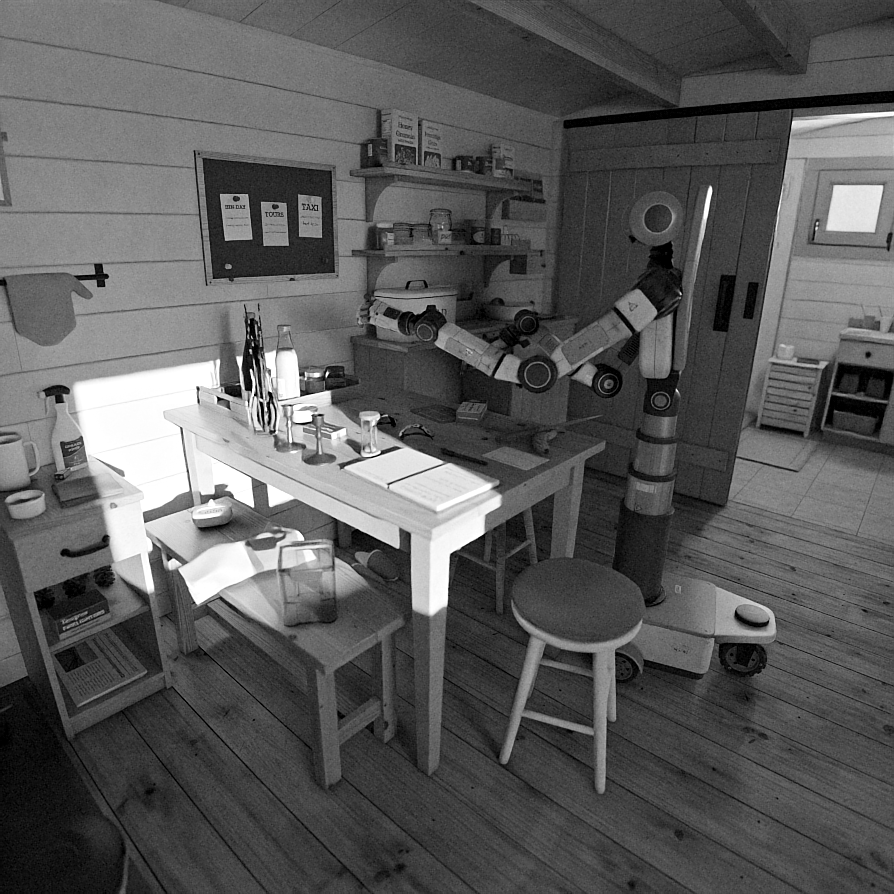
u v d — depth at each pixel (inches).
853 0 78.17
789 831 51.59
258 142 76.19
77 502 56.14
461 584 90.87
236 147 74.10
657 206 56.32
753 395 182.62
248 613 55.01
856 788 55.71
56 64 57.20
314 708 52.90
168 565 69.42
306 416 69.86
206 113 70.15
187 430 74.60
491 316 112.61
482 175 99.68
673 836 51.51
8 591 61.60
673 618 68.95
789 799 54.84
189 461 76.48
